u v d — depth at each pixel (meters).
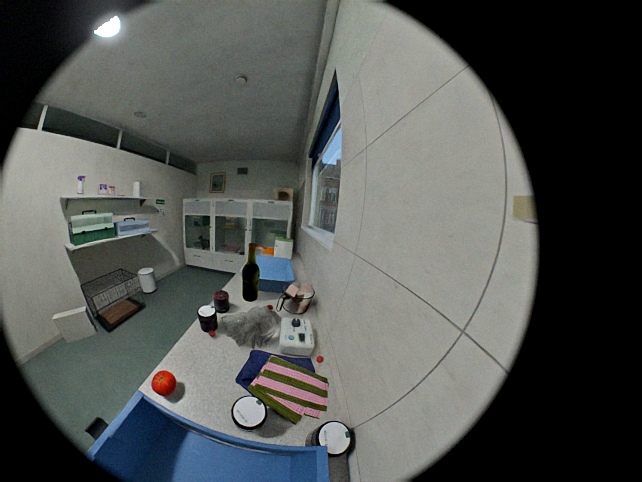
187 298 1.840
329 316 0.442
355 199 0.348
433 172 0.097
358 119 0.270
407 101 0.095
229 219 2.452
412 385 0.076
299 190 2.383
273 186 2.772
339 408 0.190
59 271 0.576
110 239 1.025
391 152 0.176
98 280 1.062
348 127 0.344
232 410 0.157
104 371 0.500
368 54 0.112
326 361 0.337
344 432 0.104
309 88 0.737
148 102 0.731
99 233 0.903
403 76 0.074
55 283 0.519
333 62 0.312
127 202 1.408
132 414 0.079
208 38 0.284
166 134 1.425
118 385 0.470
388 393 0.104
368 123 0.228
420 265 0.127
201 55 0.407
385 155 0.195
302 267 1.160
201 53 0.390
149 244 1.934
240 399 0.181
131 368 0.656
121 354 0.727
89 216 0.773
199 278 2.493
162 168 1.891
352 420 0.134
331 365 0.318
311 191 1.558
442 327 0.073
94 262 1.014
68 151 0.454
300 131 1.476
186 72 0.530
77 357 0.434
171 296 1.807
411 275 0.142
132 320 1.159
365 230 0.293
